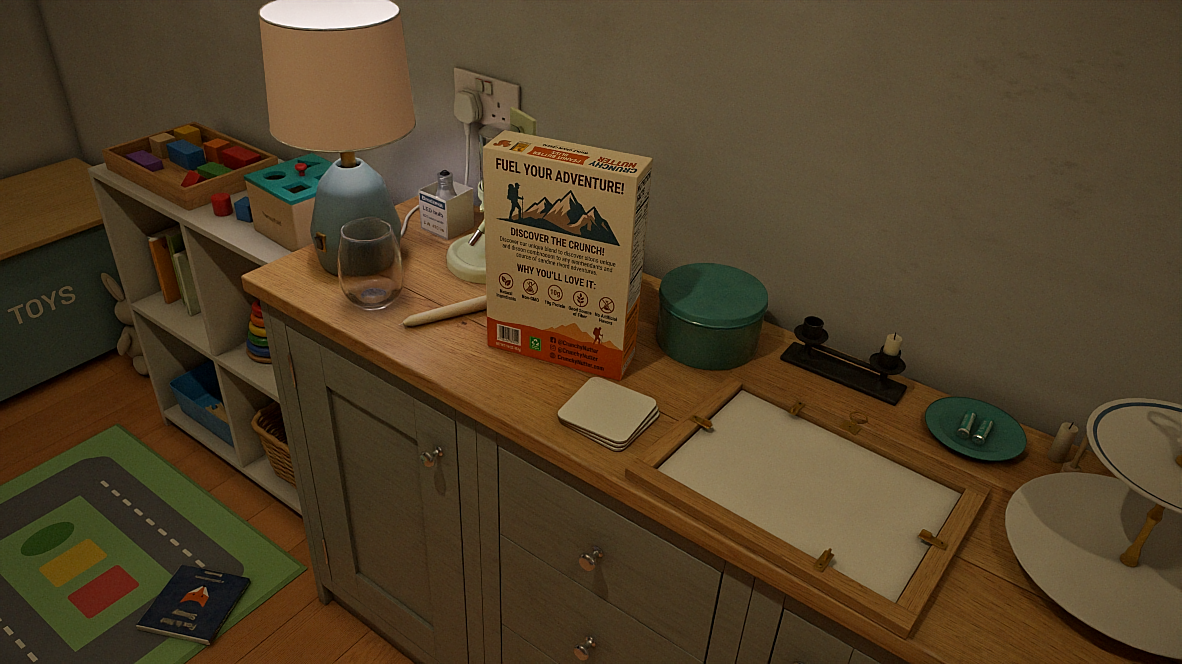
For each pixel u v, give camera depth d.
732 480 1.026
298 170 1.592
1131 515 0.974
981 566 0.941
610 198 1.044
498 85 1.464
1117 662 0.848
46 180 2.436
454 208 1.478
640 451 1.072
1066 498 0.991
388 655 1.723
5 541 1.910
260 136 1.987
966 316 1.152
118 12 2.128
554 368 1.205
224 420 2.182
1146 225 0.977
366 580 1.637
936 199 1.108
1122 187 0.975
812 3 1.095
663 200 1.371
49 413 2.276
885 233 1.170
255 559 1.897
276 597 1.826
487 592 1.366
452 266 1.397
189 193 1.703
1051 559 0.916
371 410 1.338
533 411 1.127
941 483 1.037
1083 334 1.070
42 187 2.399
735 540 0.955
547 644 1.323
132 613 1.770
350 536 1.592
